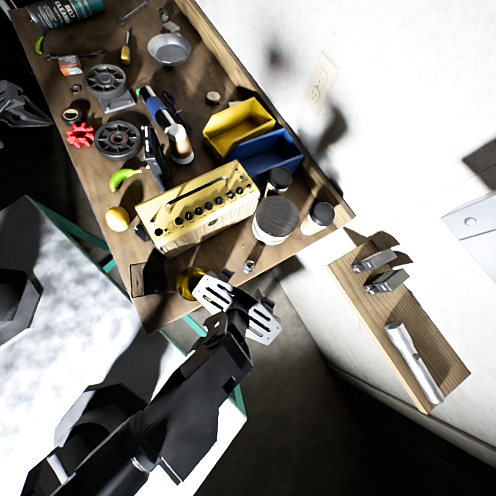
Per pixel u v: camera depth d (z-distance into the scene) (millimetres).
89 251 1424
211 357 201
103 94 651
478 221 242
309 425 1247
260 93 666
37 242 595
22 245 589
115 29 789
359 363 967
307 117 563
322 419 1262
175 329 1332
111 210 532
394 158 417
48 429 478
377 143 432
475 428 550
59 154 1614
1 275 554
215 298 328
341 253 706
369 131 435
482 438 545
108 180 608
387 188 458
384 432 1081
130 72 735
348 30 384
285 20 487
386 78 367
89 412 471
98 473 161
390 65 353
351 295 513
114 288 578
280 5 481
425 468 883
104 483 158
